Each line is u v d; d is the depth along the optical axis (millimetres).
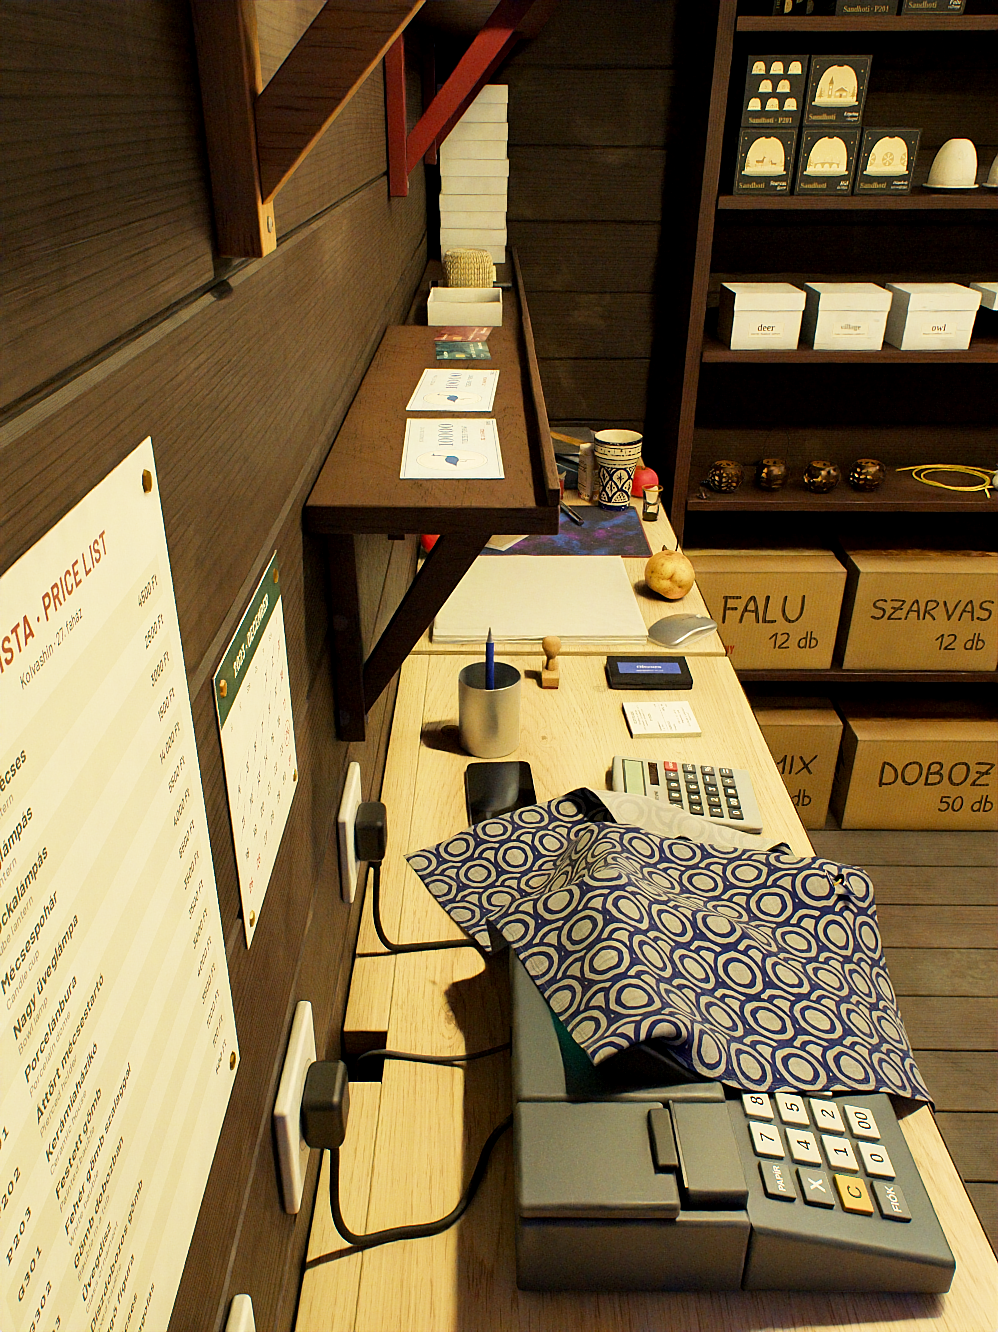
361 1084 810
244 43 422
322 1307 663
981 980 2170
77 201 303
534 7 1360
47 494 282
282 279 601
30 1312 275
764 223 2181
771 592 2300
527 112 2079
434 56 1840
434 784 1169
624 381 2320
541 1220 639
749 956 840
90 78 314
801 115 1898
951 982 2164
